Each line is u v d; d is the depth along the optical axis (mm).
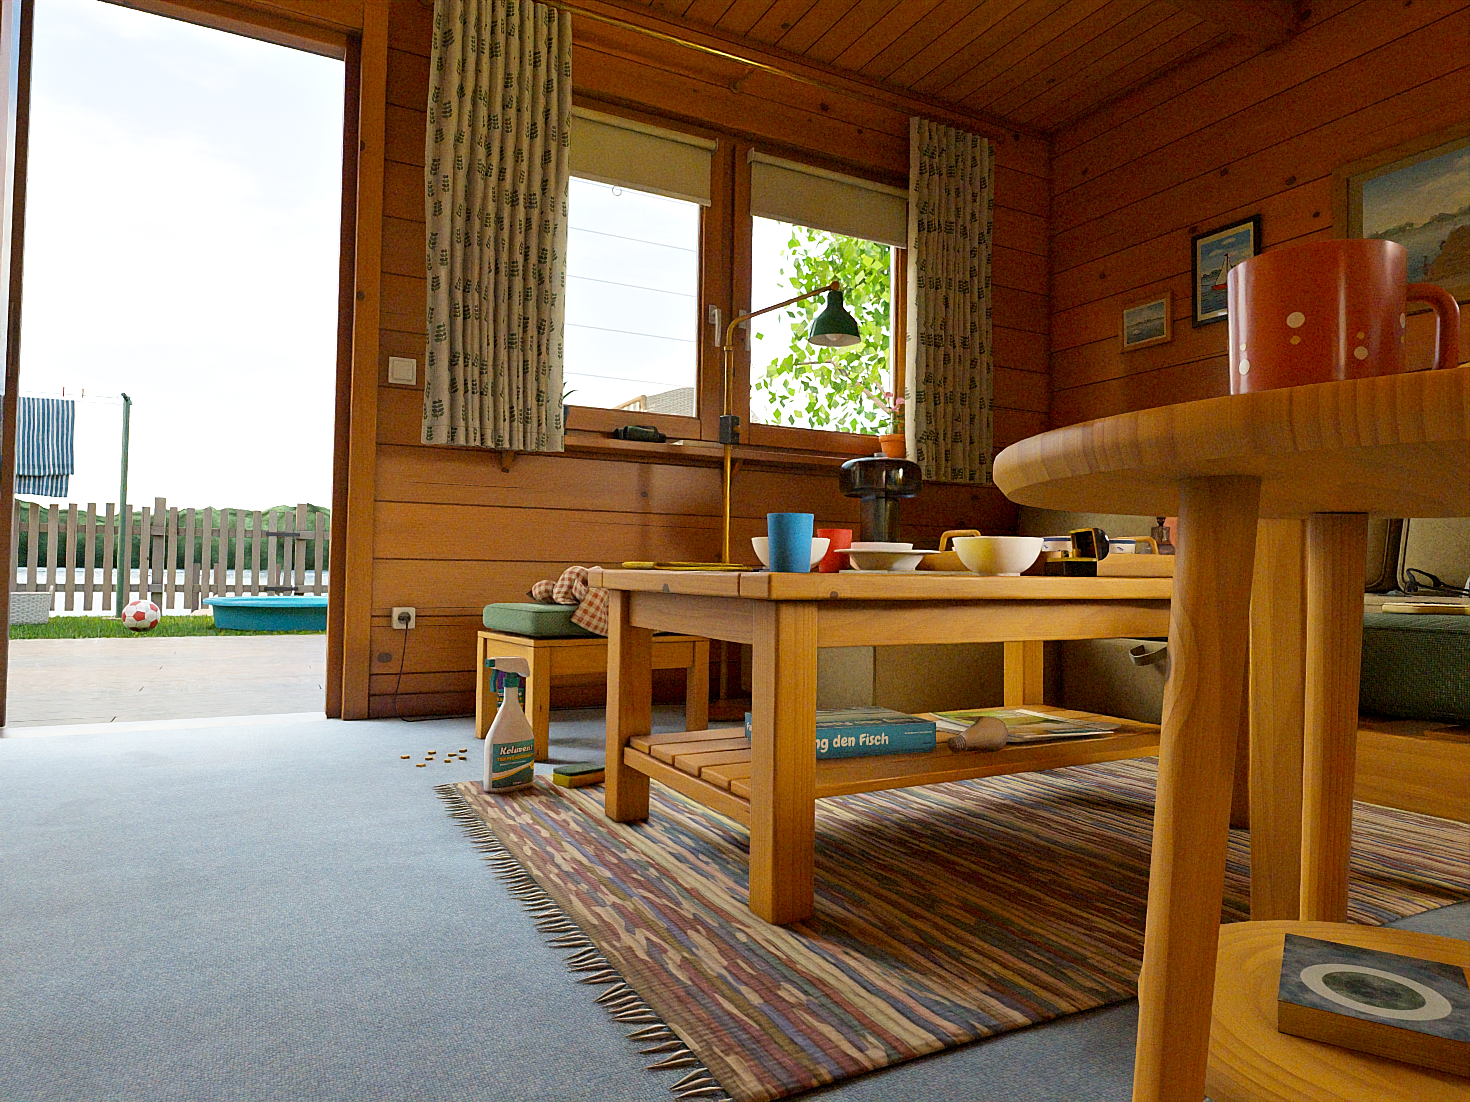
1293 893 947
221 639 5475
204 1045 875
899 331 3732
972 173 3651
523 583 2974
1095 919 1210
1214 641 429
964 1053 882
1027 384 4009
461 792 1849
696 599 1418
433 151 2727
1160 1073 421
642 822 1646
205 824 1612
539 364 2823
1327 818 670
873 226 3663
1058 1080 837
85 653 4534
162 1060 847
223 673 3798
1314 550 668
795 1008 951
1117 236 3767
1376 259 454
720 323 3286
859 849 1505
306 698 3130
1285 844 955
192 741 2356
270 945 1106
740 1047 873
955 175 3610
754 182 3417
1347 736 663
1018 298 3996
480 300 2740
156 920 1177
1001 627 1390
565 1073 836
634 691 1658
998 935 1150
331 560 2758
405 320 2824
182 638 5503
